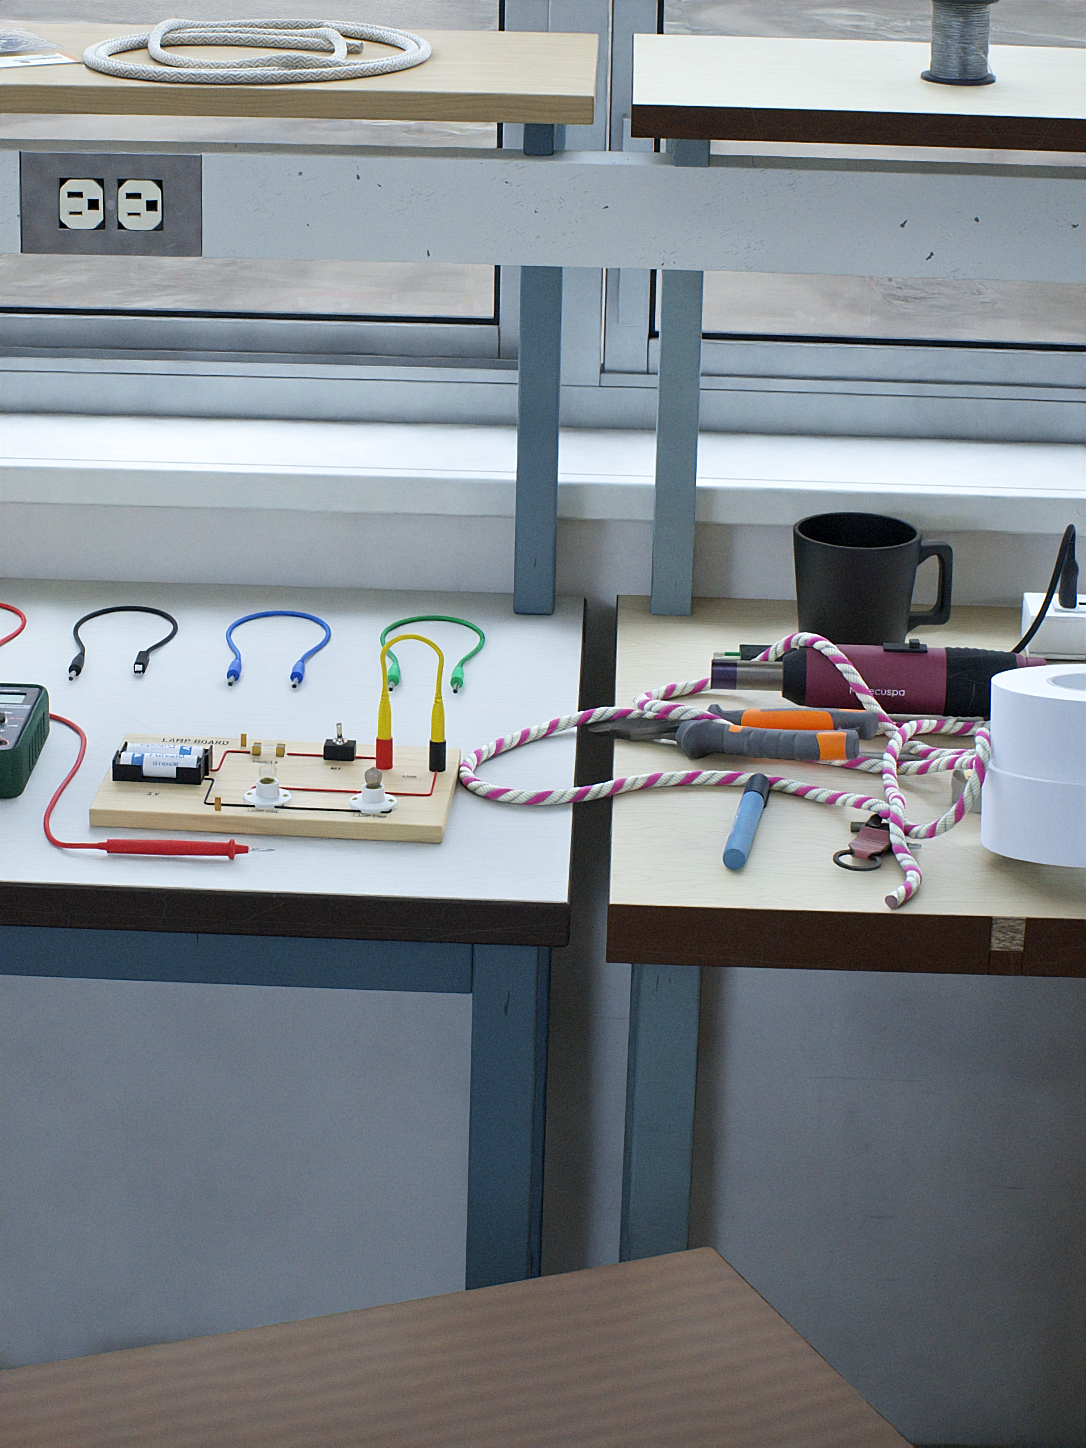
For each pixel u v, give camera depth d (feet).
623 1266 6.399
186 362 9.444
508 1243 7.595
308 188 8.006
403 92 7.903
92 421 9.434
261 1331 6.181
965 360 9.275
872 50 8.467
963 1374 9.688
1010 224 7.890
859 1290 9.634
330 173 7.991
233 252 8.066
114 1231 9.772
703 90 7.938
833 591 8.487
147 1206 9.739
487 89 7.922
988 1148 9.472
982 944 7.187
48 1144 9.707
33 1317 9.879
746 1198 9.577
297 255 8.056
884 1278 9.617
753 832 7.504
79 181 8.041
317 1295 9.779
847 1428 5.869
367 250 8.038
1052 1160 9.467
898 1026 9.385
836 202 7.910
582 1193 9.614
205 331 9.547
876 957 7.216
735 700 8.352
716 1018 9.423
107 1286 9.827
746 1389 5.992
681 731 7.999
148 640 8.738
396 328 9.499
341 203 8.010
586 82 8.015
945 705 8.153
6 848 7.494
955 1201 9.528
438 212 7.997
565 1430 5.872
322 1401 5.961
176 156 8.010
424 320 9.514
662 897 7.261
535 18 9.212
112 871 7.381
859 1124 9.482
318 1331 6.181
